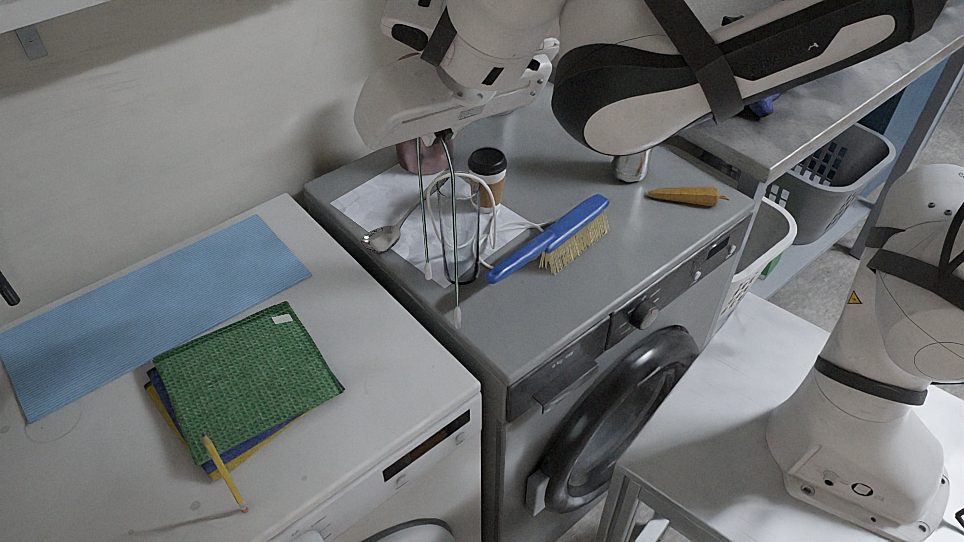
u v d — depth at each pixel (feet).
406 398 3.107
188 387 3.054
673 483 2.842
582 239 3.832
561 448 3.970
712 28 5.220
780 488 2.824
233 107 3.818
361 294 3.547
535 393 3.449
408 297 3.667
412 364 3.238
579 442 3.946
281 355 3.177
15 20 2.344
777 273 6.612
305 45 3.899
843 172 7.060
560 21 1.784
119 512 2.730
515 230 3.880
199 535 2.666
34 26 2.948
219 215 4.155
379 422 3.020
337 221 3.980
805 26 1.403
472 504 3.953
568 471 4.059
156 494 2.784
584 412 3.922
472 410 3.244
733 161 4.189
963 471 2.871
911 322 1.929
